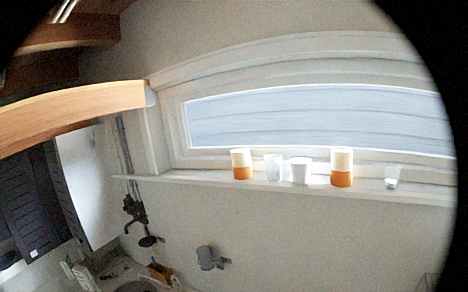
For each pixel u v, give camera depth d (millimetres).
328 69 533
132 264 1531
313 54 489
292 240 733
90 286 1209
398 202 470
